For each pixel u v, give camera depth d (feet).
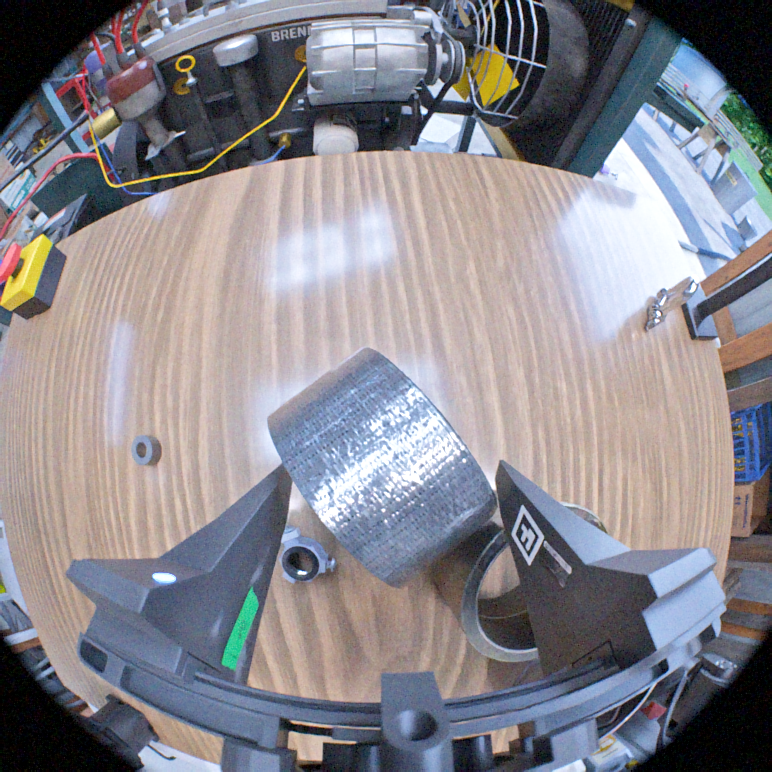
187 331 0.652
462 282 0.706
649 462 0.631
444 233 0.736
